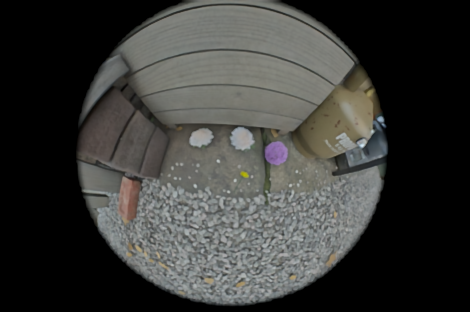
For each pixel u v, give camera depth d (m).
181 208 0.303
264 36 0.089
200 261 0.197
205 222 0.282
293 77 0.160
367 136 0.098
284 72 0.155
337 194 0.306
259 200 0.322
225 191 0.335
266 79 0.185
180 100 0.258
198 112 0.320
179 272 0.154
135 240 0.181
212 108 0.304
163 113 0.310
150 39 0.065
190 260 0.199
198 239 0.243
